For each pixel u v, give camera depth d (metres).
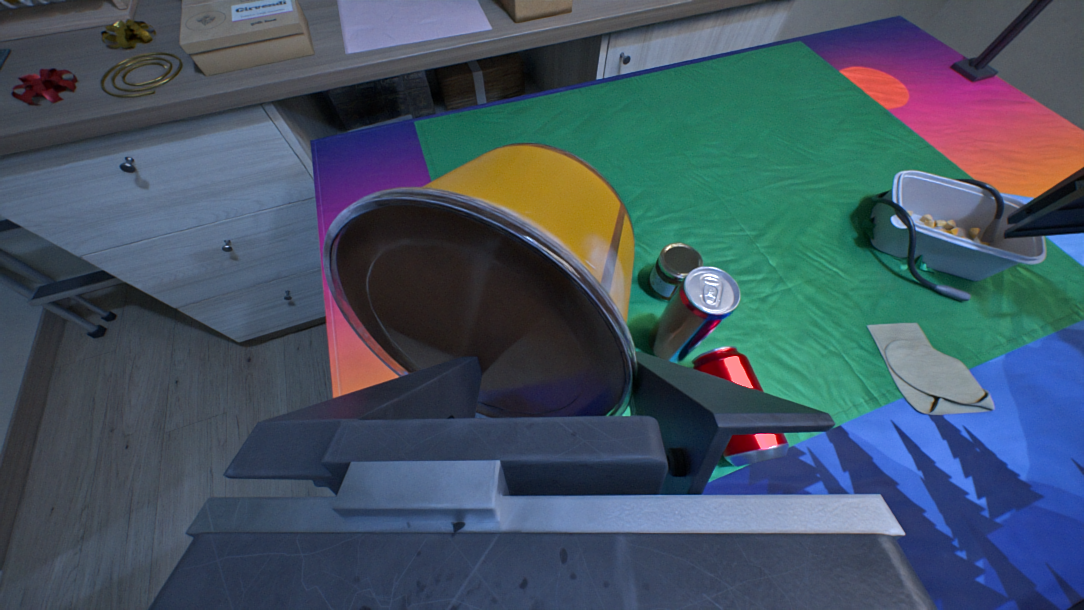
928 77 0.796
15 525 1.104
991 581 0.377
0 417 1.161
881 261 0.564
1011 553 0.389
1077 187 0.420
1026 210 0.459
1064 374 0.482
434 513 0.051
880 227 0.566
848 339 0.503
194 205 0.826
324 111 1.138
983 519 0.403
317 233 1.010
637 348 0.494
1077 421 0.454
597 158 0.668
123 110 0.626
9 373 1.218
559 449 0.055
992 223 0.551
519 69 1.229
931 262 0.550
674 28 0.890
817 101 0.752
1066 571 0.382
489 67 1.194
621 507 0.053
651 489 0.060
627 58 0.880
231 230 0.910
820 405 0.460
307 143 0.860
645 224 0.596
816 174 0.653
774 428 0.061
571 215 0.130
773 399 0.072
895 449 0.437
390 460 0.056
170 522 1.110
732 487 0.416
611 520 0.052
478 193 0.120
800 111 0.736
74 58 0.697
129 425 1.242
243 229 0.919
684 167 0.659
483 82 1.214
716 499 0.053
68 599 1.022
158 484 1.159
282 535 0.053
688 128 0.709
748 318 0.517
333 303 0.524
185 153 0.734
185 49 0.630
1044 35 1.634
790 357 0.490
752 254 0.569
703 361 0.434
